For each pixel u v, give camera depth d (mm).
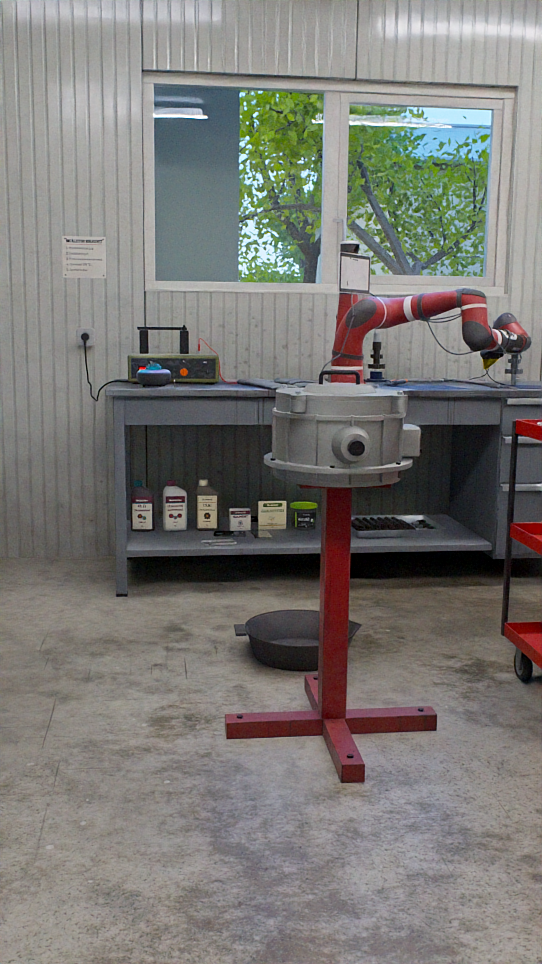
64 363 4288
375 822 2071
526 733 2540
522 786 2243
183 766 2326
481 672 2993
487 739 2500
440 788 2229
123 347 4308
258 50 4159
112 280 4252
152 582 4010
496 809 2134
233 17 4123
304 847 1968
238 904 1770
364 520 4225
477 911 1757
